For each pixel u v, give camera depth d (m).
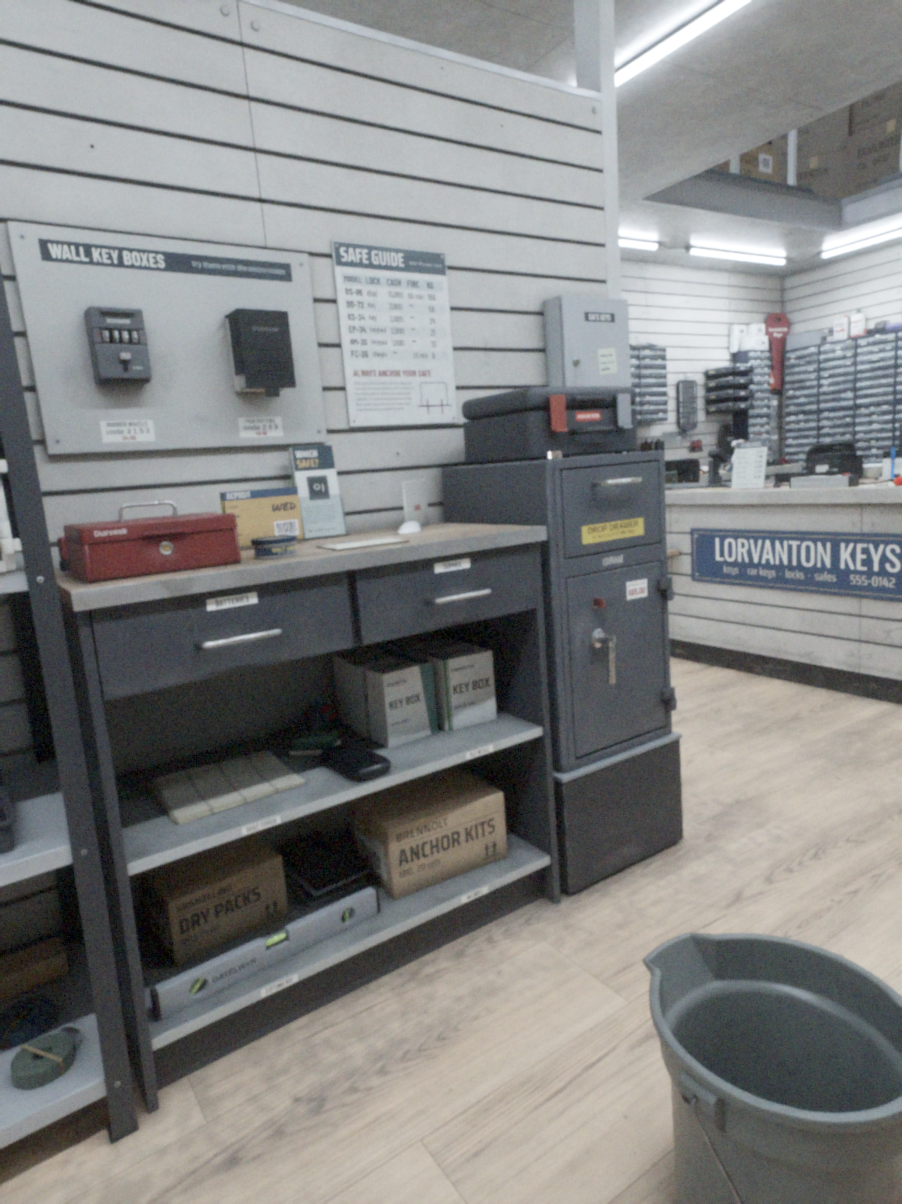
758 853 1.930
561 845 1.782
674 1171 1.115
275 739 1.756
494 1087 1.278
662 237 5.238
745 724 2.812
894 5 2.696
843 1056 1.081
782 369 6.960
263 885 1.562
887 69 3.149
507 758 1.839
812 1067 1.119
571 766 1.767
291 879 1.724
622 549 1.803
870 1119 0.832
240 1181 1.152
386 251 1.862
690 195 4.641
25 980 1.449
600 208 2.251
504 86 2.014
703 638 3.600
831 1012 1.086
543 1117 1.216
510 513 1.768
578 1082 1.276
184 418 1.622
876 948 1.555
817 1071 1.115
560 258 2.173
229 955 1.399
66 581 1.267
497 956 1.604
